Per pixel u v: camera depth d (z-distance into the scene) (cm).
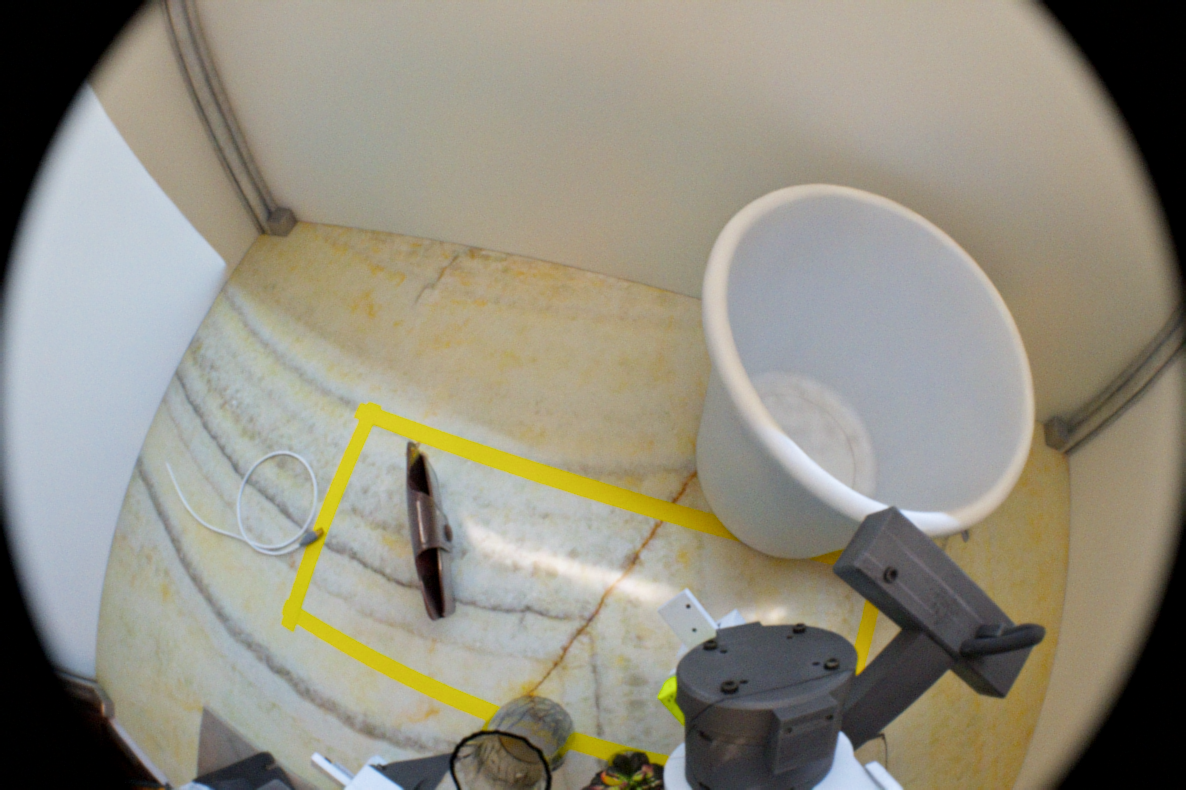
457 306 67.0
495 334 65.1
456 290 68.2
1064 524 51.6
